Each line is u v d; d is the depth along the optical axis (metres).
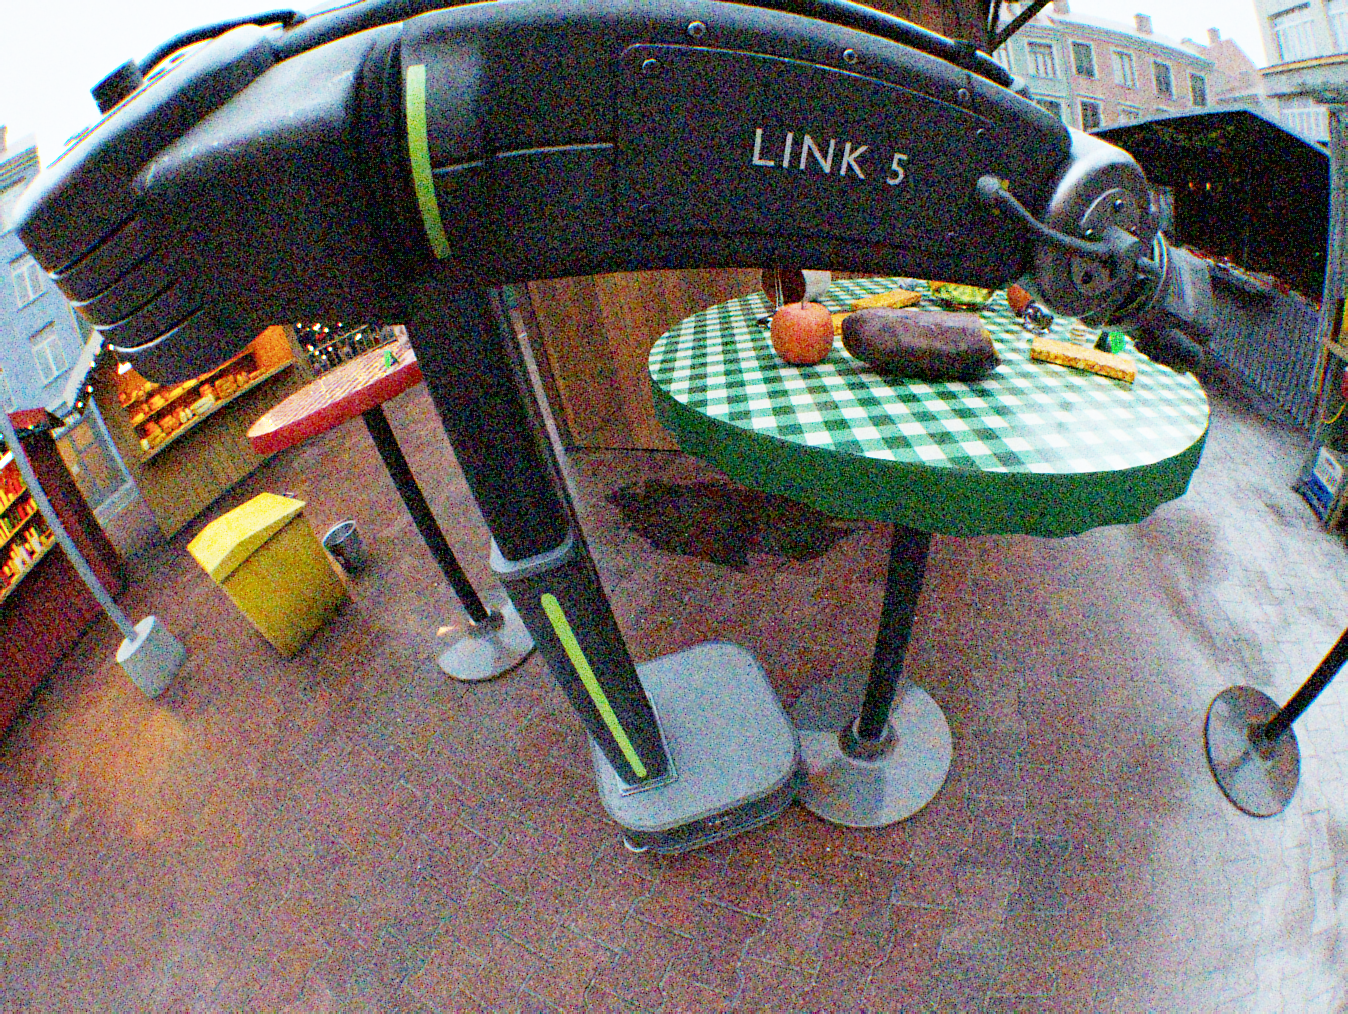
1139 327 0.148
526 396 0.508
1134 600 1.174
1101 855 0.645
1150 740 0.803
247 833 1.004
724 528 1.979
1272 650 0.744
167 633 1.770
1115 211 0.087
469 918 0.857
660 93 0.067
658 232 0.092
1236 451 1.563
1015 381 0.354
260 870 0.896
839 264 0.106
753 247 0.099
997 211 0.096
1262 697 0.653
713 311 0.704
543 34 0.054
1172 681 0.896
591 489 2.436
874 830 0.920
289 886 0.872
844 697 1.219
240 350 0.103
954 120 0.075
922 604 1.447
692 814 0.839
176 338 0.081
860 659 1.337
